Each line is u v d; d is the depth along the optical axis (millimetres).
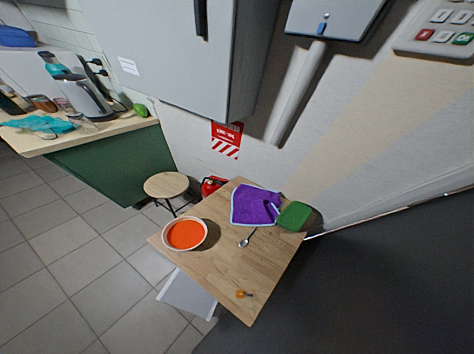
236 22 257
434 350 178
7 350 744
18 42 727
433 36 223
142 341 807
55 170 1584
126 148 872
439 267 249
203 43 302
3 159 1623
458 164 323
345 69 314
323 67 330
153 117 877
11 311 838
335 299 357
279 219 577
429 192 380
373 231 475
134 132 843
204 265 496
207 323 880
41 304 869
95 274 992
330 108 378
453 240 268
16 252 1036
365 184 472
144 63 434
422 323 206
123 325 842
